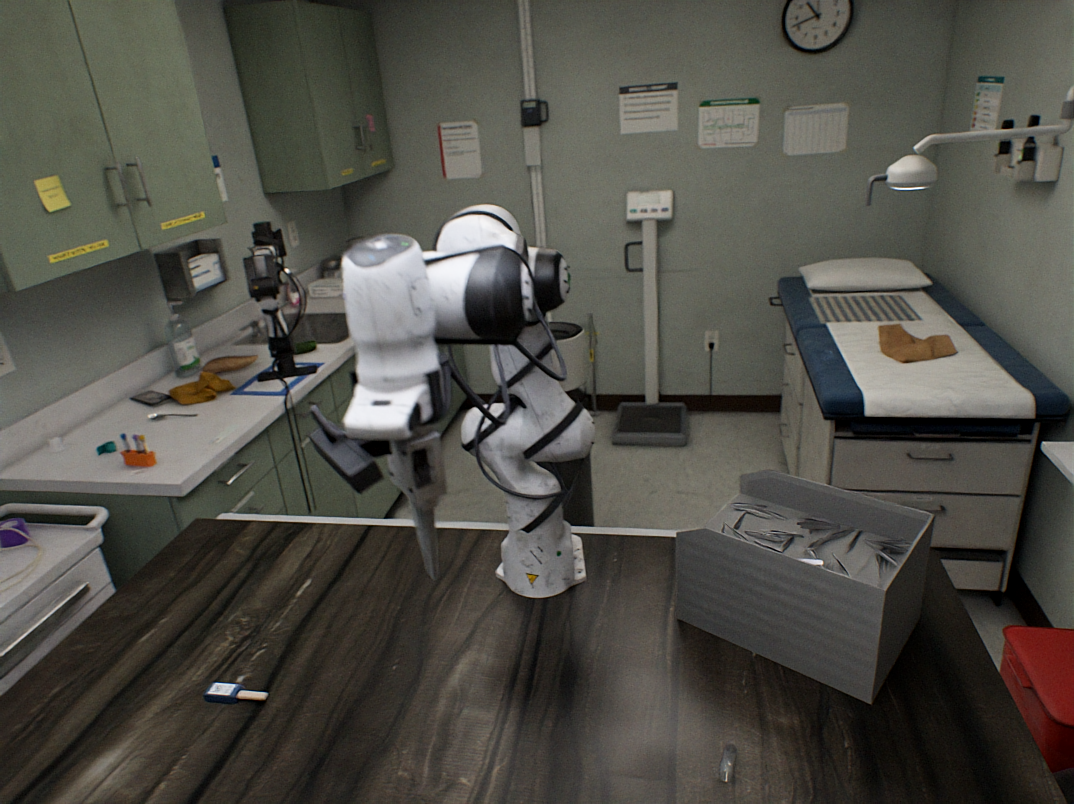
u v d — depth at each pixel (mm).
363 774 1132
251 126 3251
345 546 1710
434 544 858
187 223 2369
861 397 2292
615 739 1154
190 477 1953
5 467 2091
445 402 783
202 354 2912
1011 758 1073
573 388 2650
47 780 1173
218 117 3049
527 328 1281
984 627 2486
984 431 2297
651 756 1121
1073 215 2224
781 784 1061
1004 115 2724
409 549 1677
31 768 1197
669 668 1282
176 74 2318
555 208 3928
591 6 3516
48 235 1864
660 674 1270
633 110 3661
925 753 1090
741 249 3824
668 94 3601
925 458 2352
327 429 764
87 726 1269
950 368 2417
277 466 2406
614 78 3621
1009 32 2693
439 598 1507
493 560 1613
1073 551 2209
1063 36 2300
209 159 2475
